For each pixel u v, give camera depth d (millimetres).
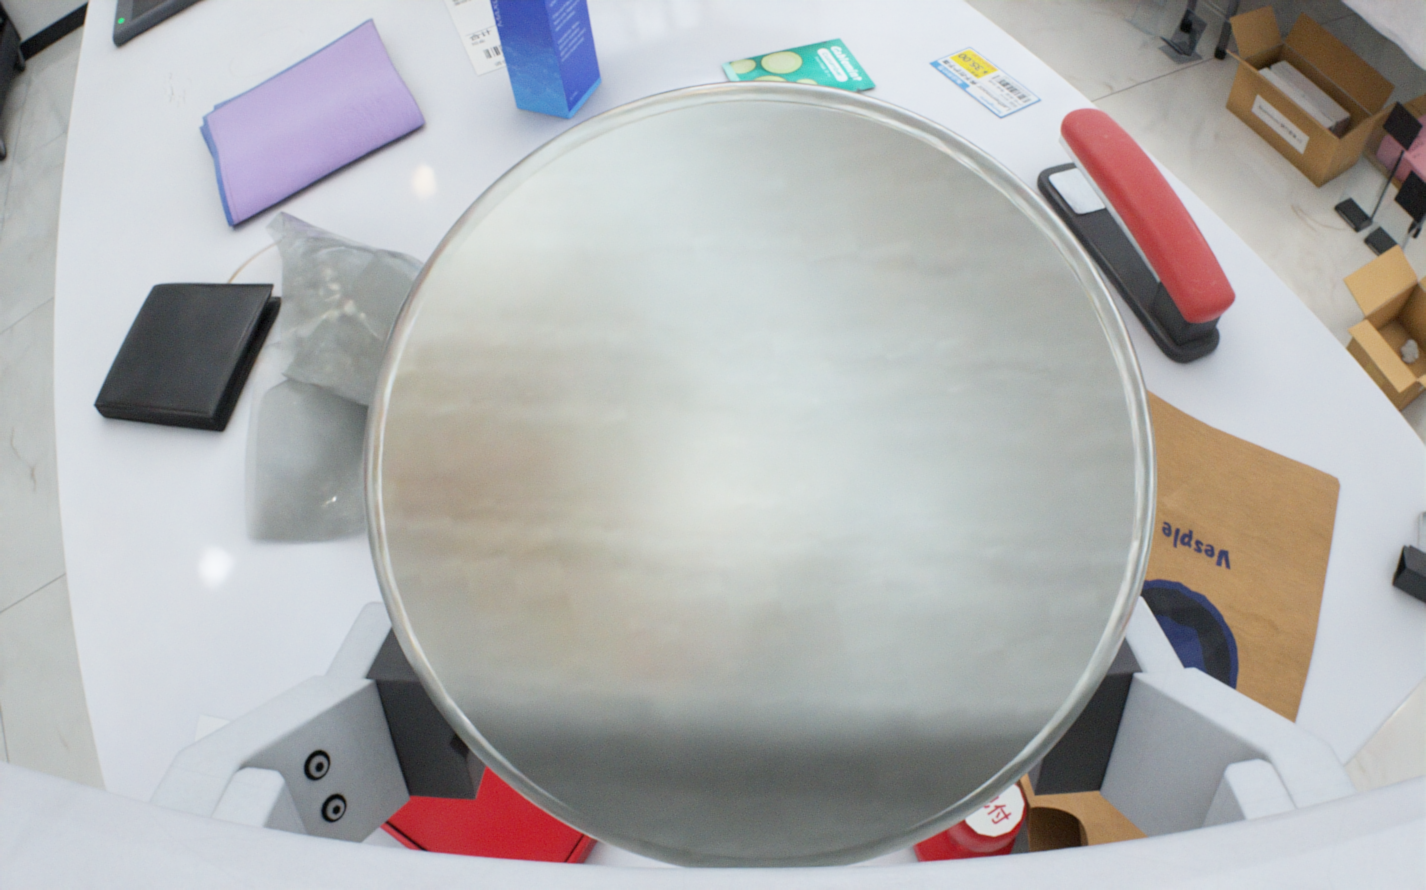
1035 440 85
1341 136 1825
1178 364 468
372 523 90
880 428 86
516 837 349
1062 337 84
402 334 89
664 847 88
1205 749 86
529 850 346
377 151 595
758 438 87
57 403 498
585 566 88
